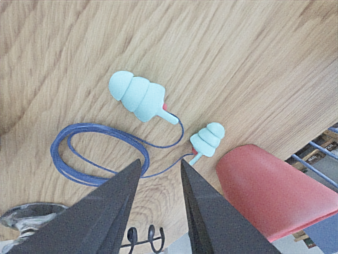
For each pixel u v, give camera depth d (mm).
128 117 110
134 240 227
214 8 80
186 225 347
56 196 148
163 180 184
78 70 82
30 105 87
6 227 159
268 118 159
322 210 96
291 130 189
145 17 74
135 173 66
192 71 100
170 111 117
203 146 120
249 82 120
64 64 78
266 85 127
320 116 186
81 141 113
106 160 134
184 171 64
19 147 102
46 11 64
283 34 101
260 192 124
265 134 178
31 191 133
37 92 83
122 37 77
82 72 83
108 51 80
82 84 87
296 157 448
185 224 339
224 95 121
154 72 94
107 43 77
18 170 114
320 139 1916
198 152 130
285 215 103
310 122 189
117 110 104
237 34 92
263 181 128
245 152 163
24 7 62
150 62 89
